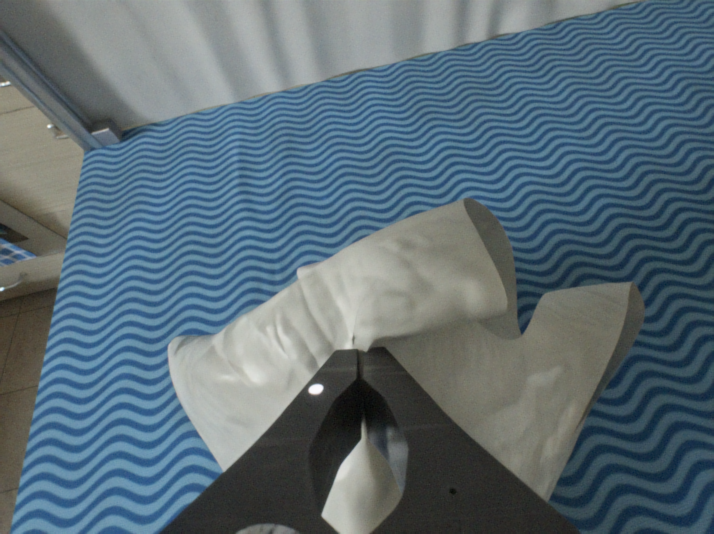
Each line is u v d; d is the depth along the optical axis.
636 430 0.312
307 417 0.101
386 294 0.138
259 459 0.087
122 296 0.425
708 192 0.418
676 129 0.467
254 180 0.493
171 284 0.426
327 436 0.103
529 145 0.477
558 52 0.563
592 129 0.481
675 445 0.304
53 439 0.354
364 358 0.130
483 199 0.443
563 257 0.396
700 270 0.374
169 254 0.447
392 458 0.108
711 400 0.317
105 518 0.317
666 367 0.333
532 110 0.508
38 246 1.040
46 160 0.808
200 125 0.559
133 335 0.399
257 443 0.093
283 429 0.097
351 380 0.117
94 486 0.330
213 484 0.081
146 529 0.310
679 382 0.326
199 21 0.469
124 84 0.513
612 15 0.595
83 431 0.355
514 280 0.282
